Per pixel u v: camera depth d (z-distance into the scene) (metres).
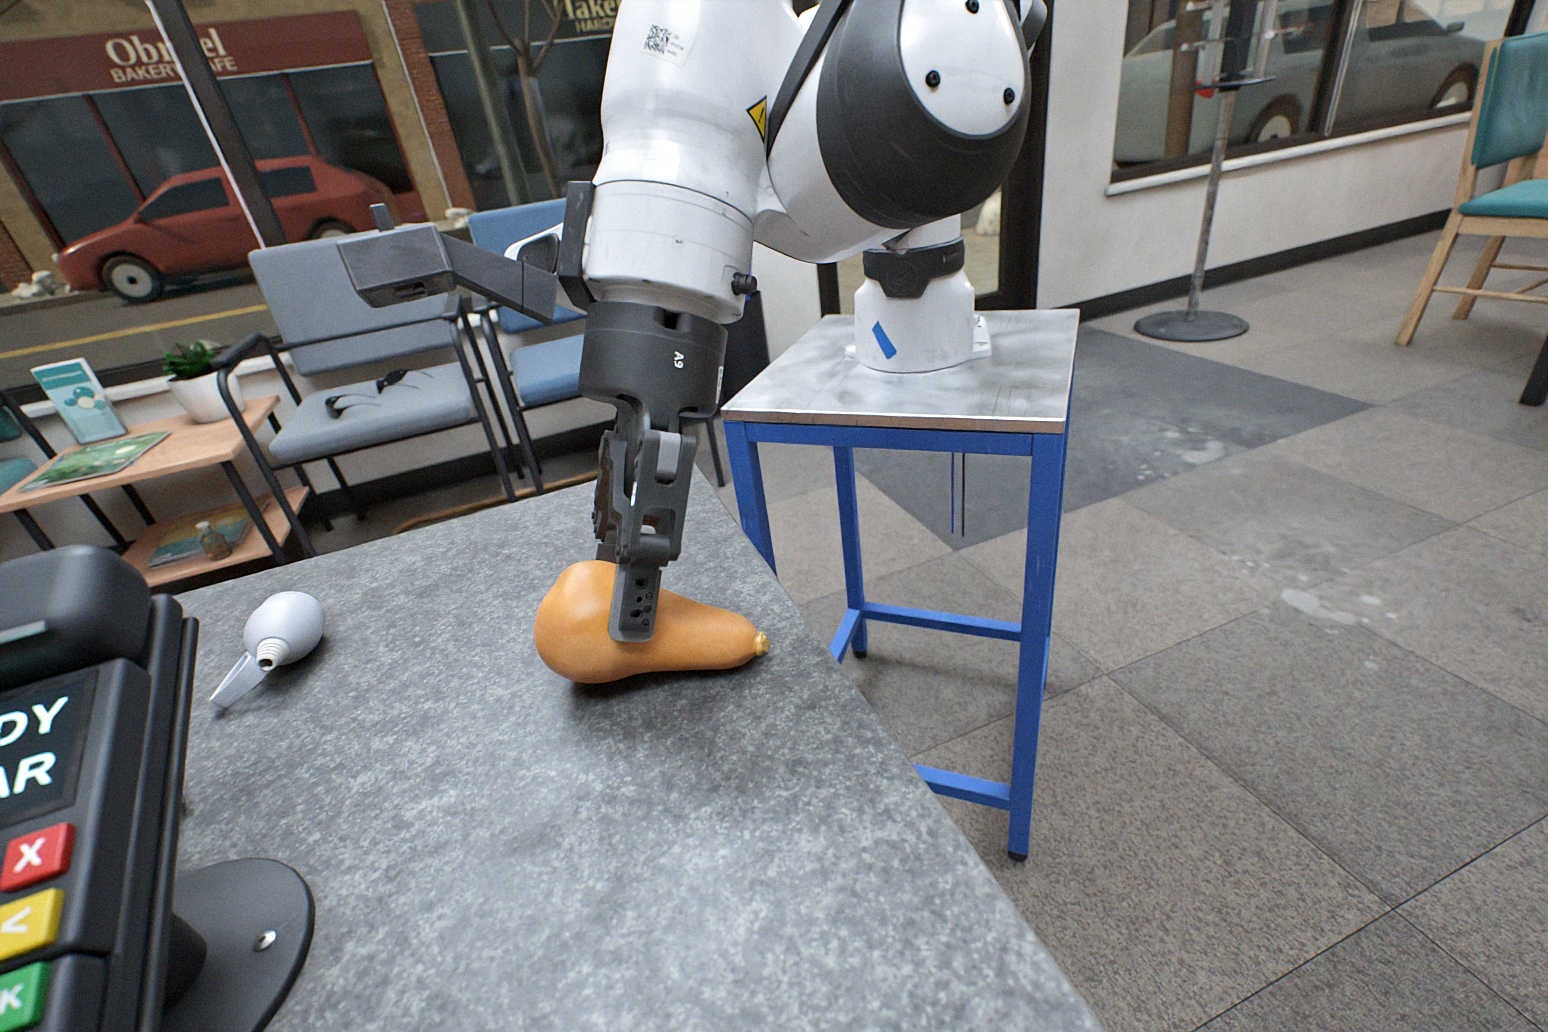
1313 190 3.348
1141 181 2.963
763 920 0.262
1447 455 1.836
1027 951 0.241
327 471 2.316
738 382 2.442
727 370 2.432
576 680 0.364
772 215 0.383
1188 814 1.064
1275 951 0.889
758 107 0.349
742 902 0.269
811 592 1.673
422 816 0.325
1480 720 1.140
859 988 0.238
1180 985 0.870
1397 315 2.755
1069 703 1.280
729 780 0.320
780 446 2.428
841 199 0.337
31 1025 0.179
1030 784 0.940
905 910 0.259
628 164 0.333
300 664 0.439
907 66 0.279
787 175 0.358
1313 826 1.023
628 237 0.332
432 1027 0.245
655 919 0.268
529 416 2.476
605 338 0.345
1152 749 1.172
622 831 0.304
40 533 1.660
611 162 0.341
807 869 0.278
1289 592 1.460
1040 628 0.808
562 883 0.286
